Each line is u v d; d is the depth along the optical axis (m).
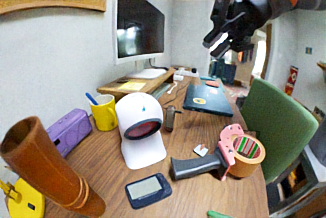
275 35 0.764
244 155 0.247
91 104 0.310
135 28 0.340
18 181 0.091
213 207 0.147
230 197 0.158
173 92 0.620
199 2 0.985
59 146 0.200
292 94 0.923
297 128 0.141
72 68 0.310
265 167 0.228
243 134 0.232
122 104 0.191
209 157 0.210
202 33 1.222
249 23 0.122
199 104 0.460
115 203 0.156
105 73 0.483
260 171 0.192
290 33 0.590
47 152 0.060
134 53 0.384
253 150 0.209
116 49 0.290
